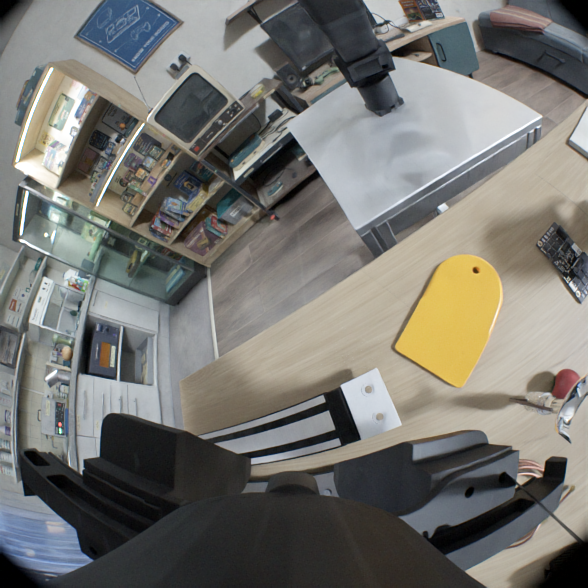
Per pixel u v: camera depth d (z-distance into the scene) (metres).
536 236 0.115
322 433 0.147
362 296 0.204
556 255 0.098
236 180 1.191
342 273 1.090
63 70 0.409
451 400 0.128
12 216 0.981
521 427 0.085
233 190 1.587
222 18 0.686
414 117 0.255
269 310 1.299
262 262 1.481
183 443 0.052
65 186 0.955
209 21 0.681
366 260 1.032
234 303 1.516
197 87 0.748
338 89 0.408
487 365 0.120
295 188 1.550
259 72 1.045
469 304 0.138
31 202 0.909
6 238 1.061
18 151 0.565
